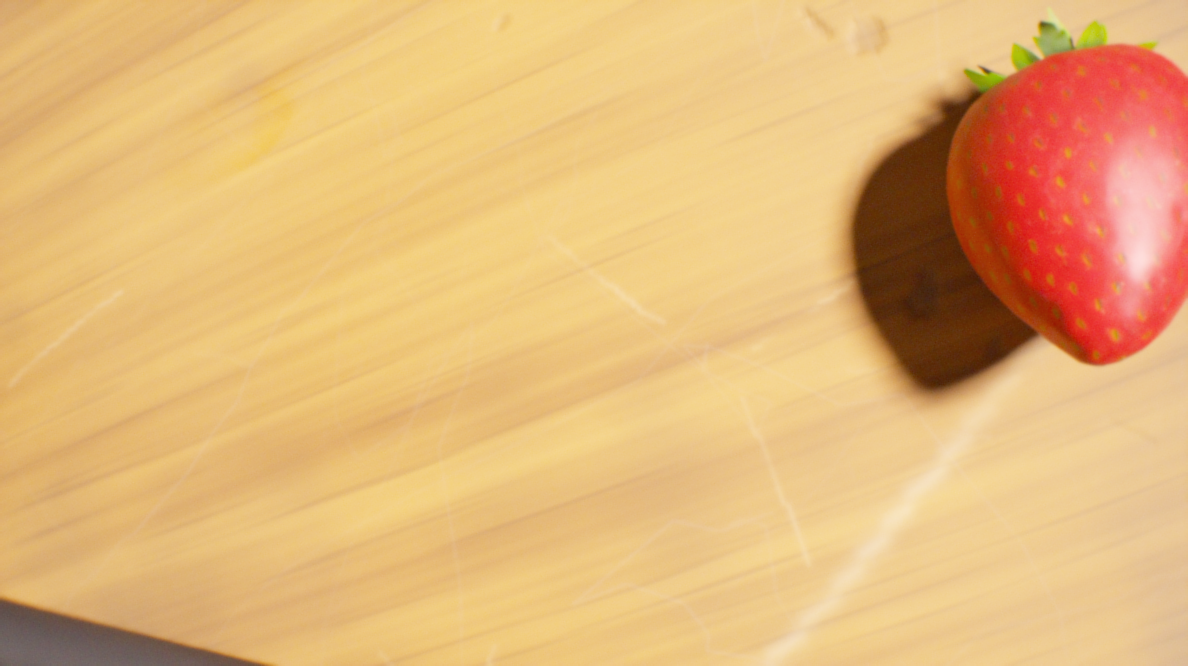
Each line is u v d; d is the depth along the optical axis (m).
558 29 0.134
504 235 0.135
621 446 0.130
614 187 0.132
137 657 0.134
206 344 0.144
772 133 0.127
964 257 0.121
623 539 0.129
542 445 0.132
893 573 0.121
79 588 0.148
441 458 0.135
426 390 0.136
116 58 0.151
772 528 0.125
